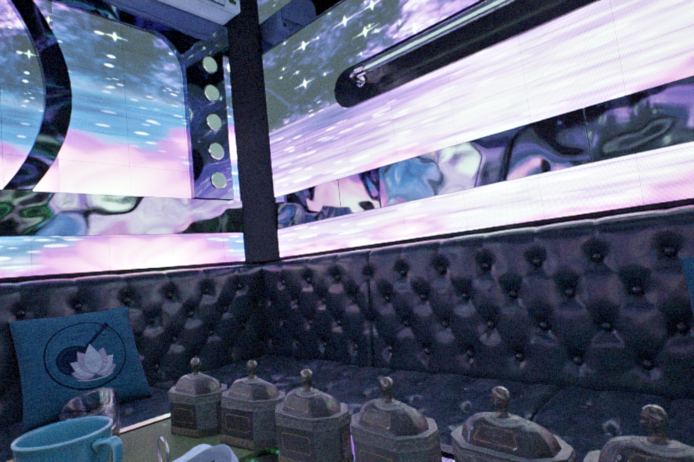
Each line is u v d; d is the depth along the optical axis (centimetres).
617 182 151.4
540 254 154.1
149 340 207.6
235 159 278.9
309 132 256.3
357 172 231.4
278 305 248.4
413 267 188.8
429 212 201.9
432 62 198.3
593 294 140.9
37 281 184.1
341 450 59.4
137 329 204.9
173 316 218.4
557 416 115.5
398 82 211.0
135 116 235.7
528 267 156.4
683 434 98.7
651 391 129.1
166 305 217.5
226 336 236.7
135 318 205.3
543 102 167.8
